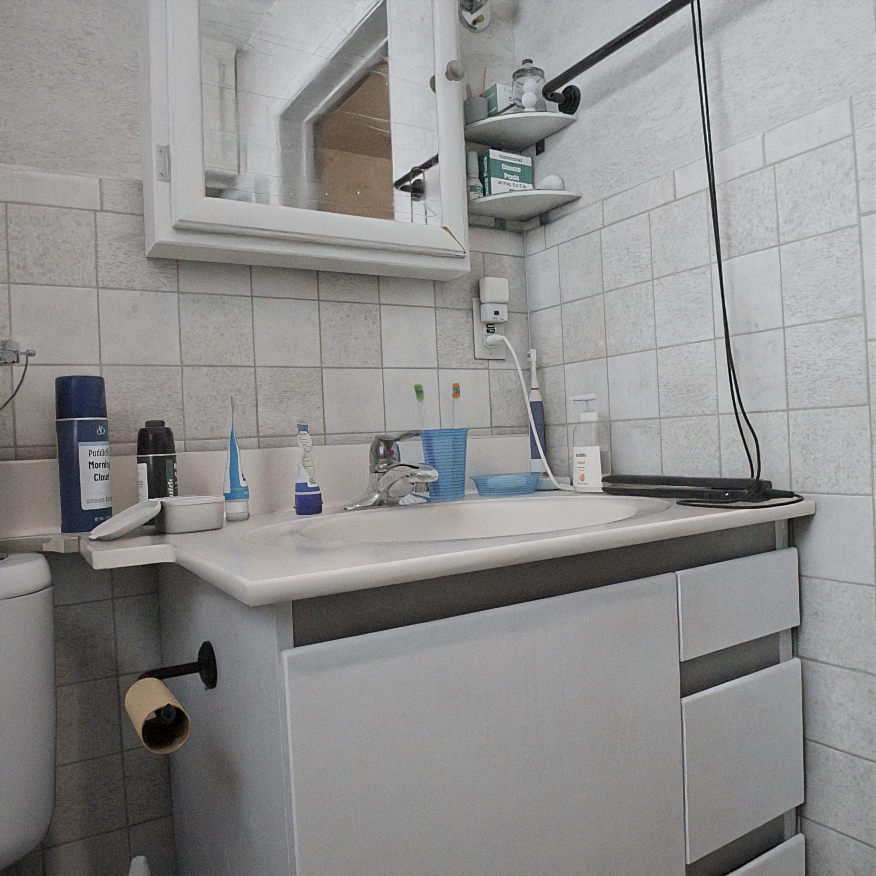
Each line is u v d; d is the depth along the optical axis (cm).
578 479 119.5
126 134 104.6
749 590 88.2
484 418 135.8
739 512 84.6
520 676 69.6
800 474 94.5
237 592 56.7
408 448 124.8
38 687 79.1
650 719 78.8
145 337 104.9
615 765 75.9
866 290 86.0
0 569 76.6
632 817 77.1
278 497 112.6
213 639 77.5
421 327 129.1
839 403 89.6
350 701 60.4
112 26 103.7
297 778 57.8
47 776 80.4
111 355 102.4
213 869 83.9
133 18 105.3
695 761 82.6
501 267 138.6
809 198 91.6
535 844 70.2
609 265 122.6
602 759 75.0
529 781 70.0
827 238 89.8
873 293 85.3
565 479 130.5
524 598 72.8
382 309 125.2
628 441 120.7
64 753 97.9
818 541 92.7
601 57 113.1
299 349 117.1
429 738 64.2
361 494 120.0
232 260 110.0
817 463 92.4
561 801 72.0
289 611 59.9
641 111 115.8
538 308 139.1
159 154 98.3
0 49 96.1
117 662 101.9
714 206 99.2
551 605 71.8
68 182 99.8
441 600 67.7
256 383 113.4
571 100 128.5
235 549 72.5
